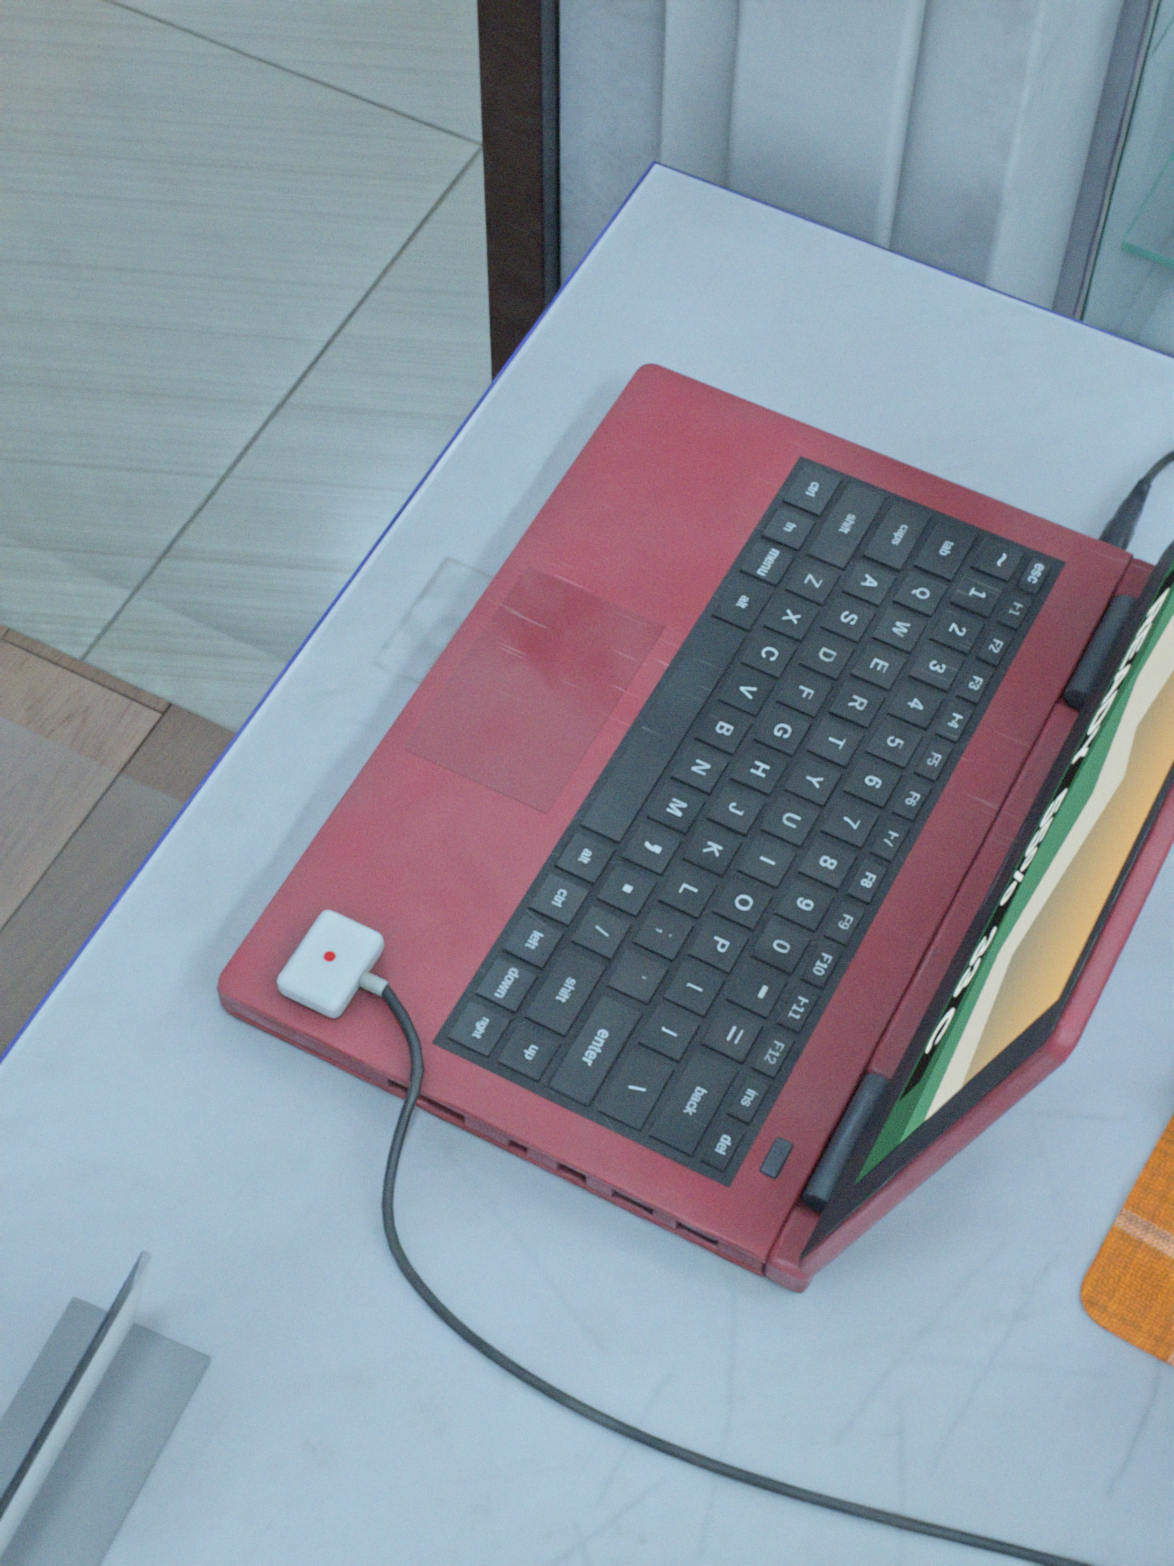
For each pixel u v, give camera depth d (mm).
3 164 2100
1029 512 866
